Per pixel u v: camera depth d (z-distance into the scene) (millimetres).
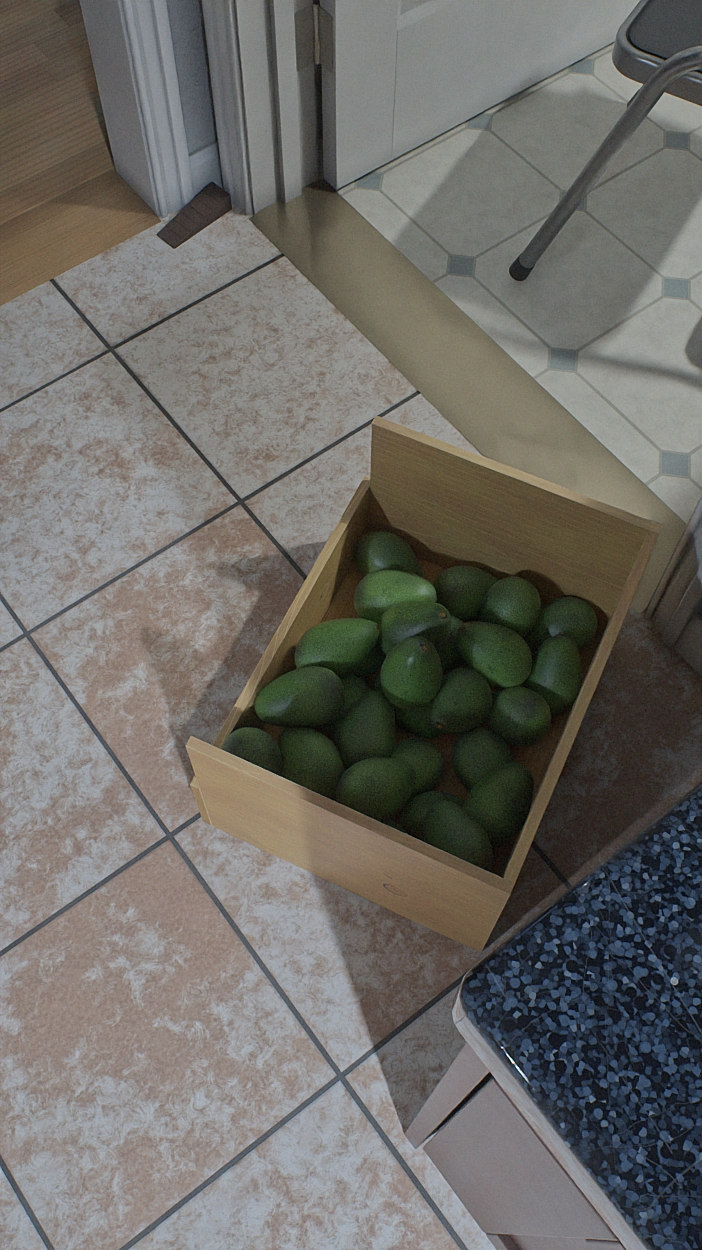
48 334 1696
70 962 1283
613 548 1296
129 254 1769
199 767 1167
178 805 1367
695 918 397
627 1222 358
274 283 1742
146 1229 1164
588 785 1379
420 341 1684
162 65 1583
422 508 1403
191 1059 1237
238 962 1284
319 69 1789
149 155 1703
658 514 1548
